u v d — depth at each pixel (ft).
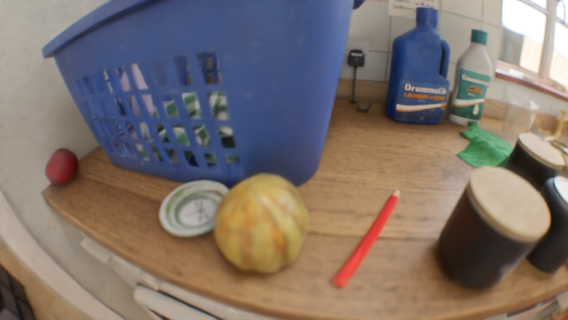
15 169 0.725
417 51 1.330
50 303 1.979
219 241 0.590
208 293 0.607
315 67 0.641
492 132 1.496
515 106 1.620
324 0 0.508
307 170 0.980
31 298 1.803
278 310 0.546
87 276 1.264
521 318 0.696
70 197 0.904
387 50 1.827
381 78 1.978
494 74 1.609
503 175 0.519
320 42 0.591
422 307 0.487
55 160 0.902
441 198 0.893
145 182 1.065
